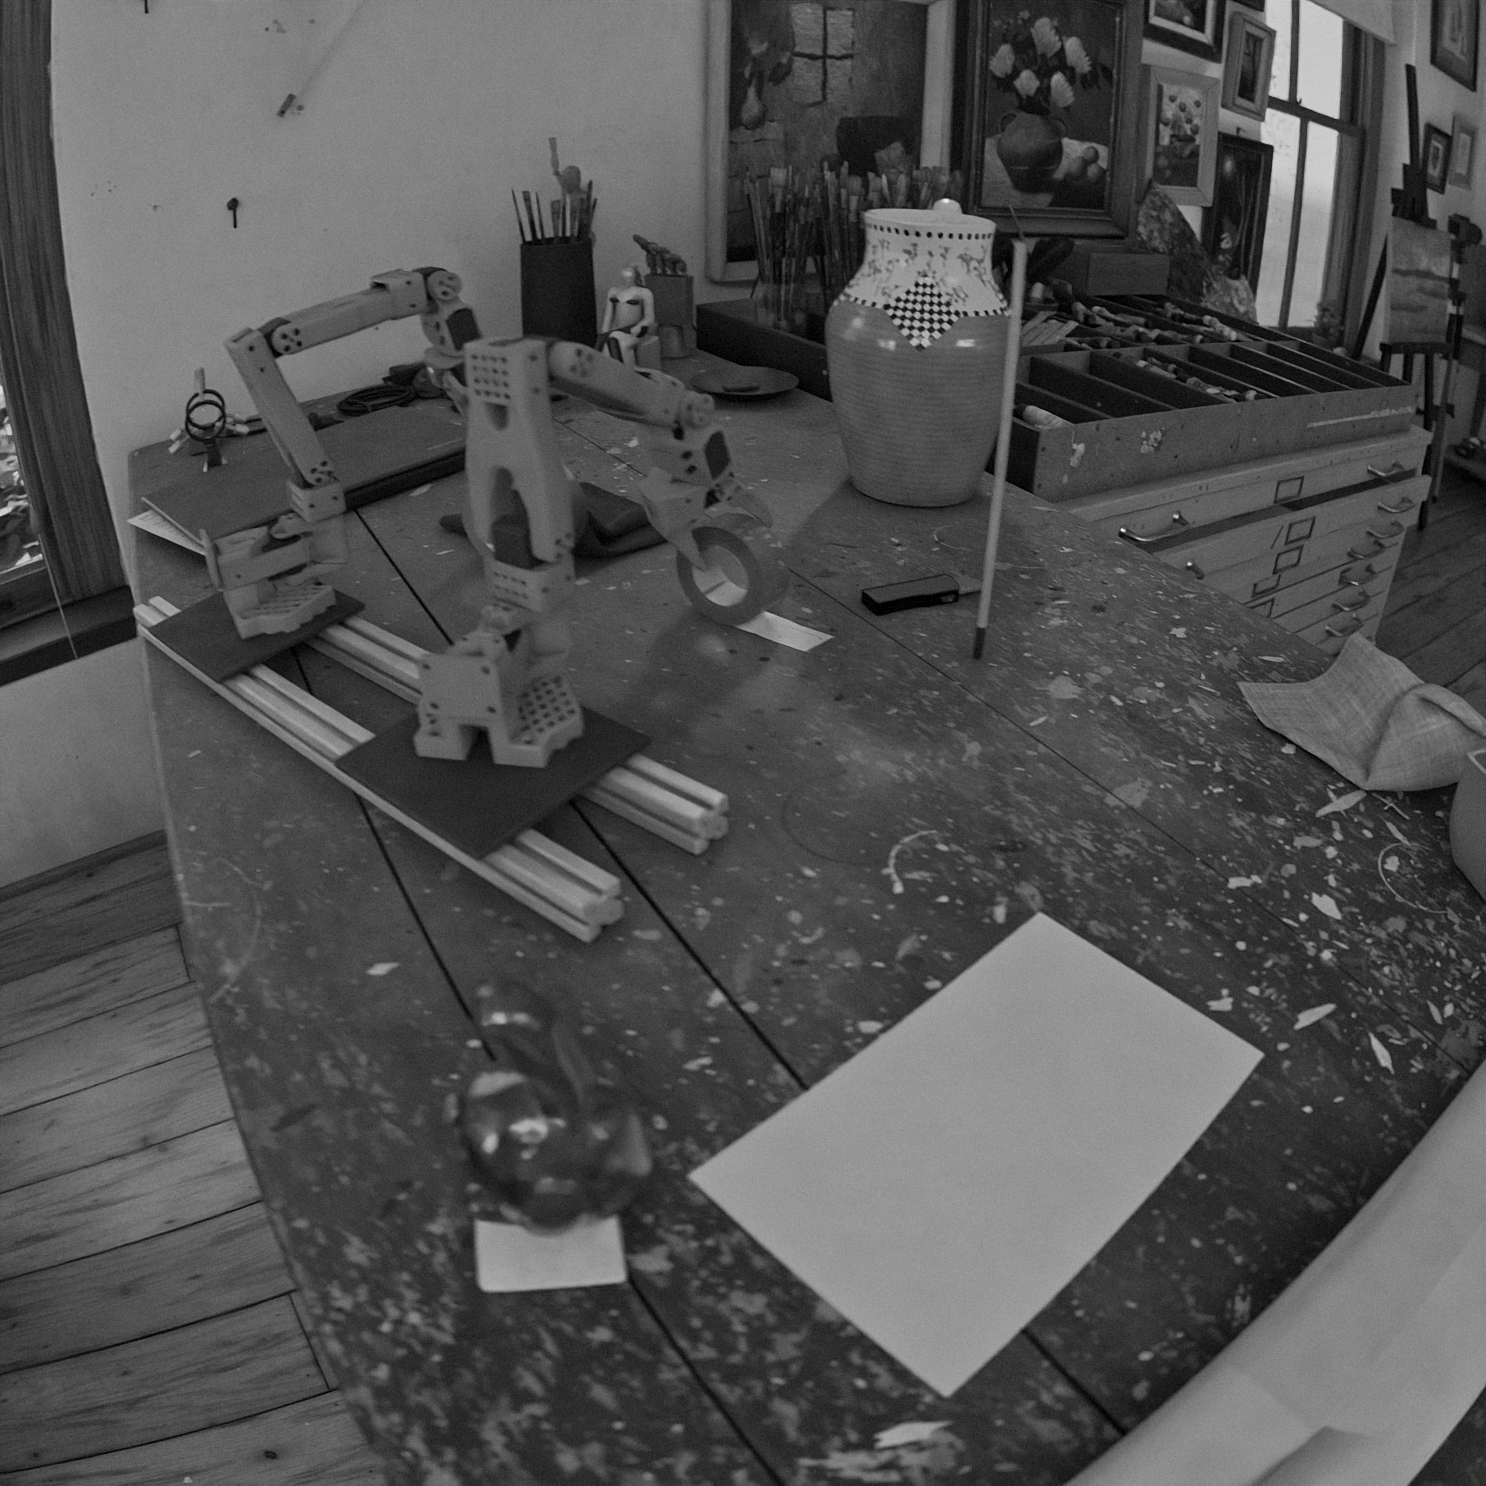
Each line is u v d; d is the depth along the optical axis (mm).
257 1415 906
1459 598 2681
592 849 636
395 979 544
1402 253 2359
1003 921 587
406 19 1225
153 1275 1039
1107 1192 435
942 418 982
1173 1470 285
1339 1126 452
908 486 1049
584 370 588
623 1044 514
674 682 790
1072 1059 502
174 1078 1313
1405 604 2615
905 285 929
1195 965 553
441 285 747
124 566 1580
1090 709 766
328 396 1482
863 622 868
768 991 545
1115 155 2040
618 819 660
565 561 650
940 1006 534
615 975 553
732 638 845
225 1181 1181
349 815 658
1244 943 564
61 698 1505
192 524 997
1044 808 670
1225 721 756
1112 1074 493
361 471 1096
